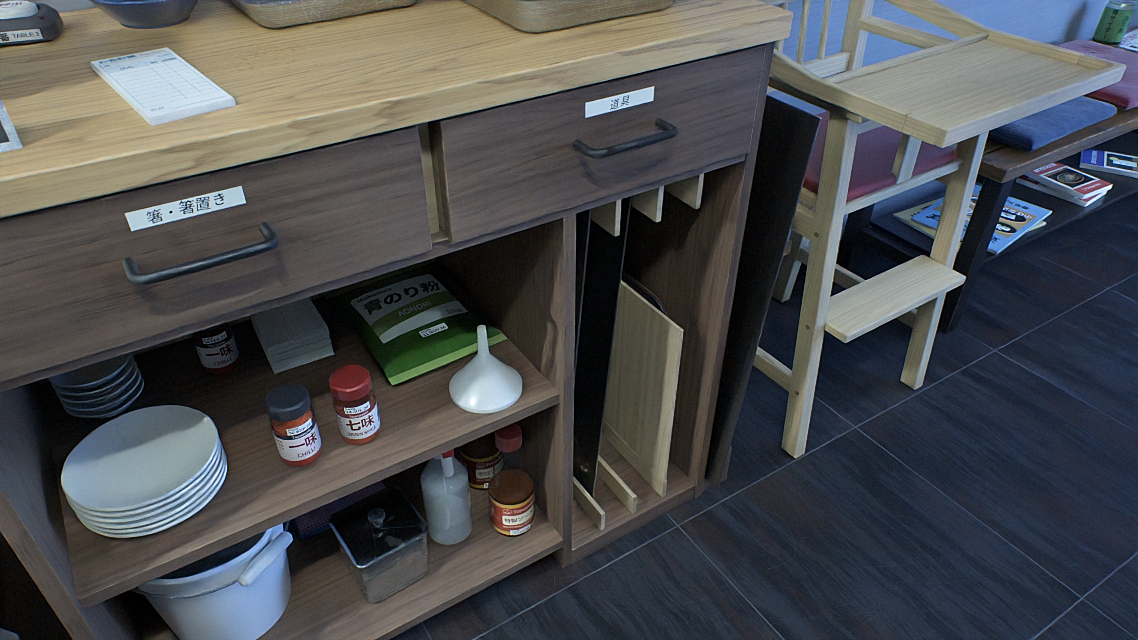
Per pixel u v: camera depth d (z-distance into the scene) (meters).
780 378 1.452
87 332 0.663
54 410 1.042
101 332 0.670
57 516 0.876
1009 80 1.164
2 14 0.788
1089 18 2.119
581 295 1.065
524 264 1.033
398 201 0.760
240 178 0.666
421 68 0.756
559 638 1.196
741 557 1.314
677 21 0.880
